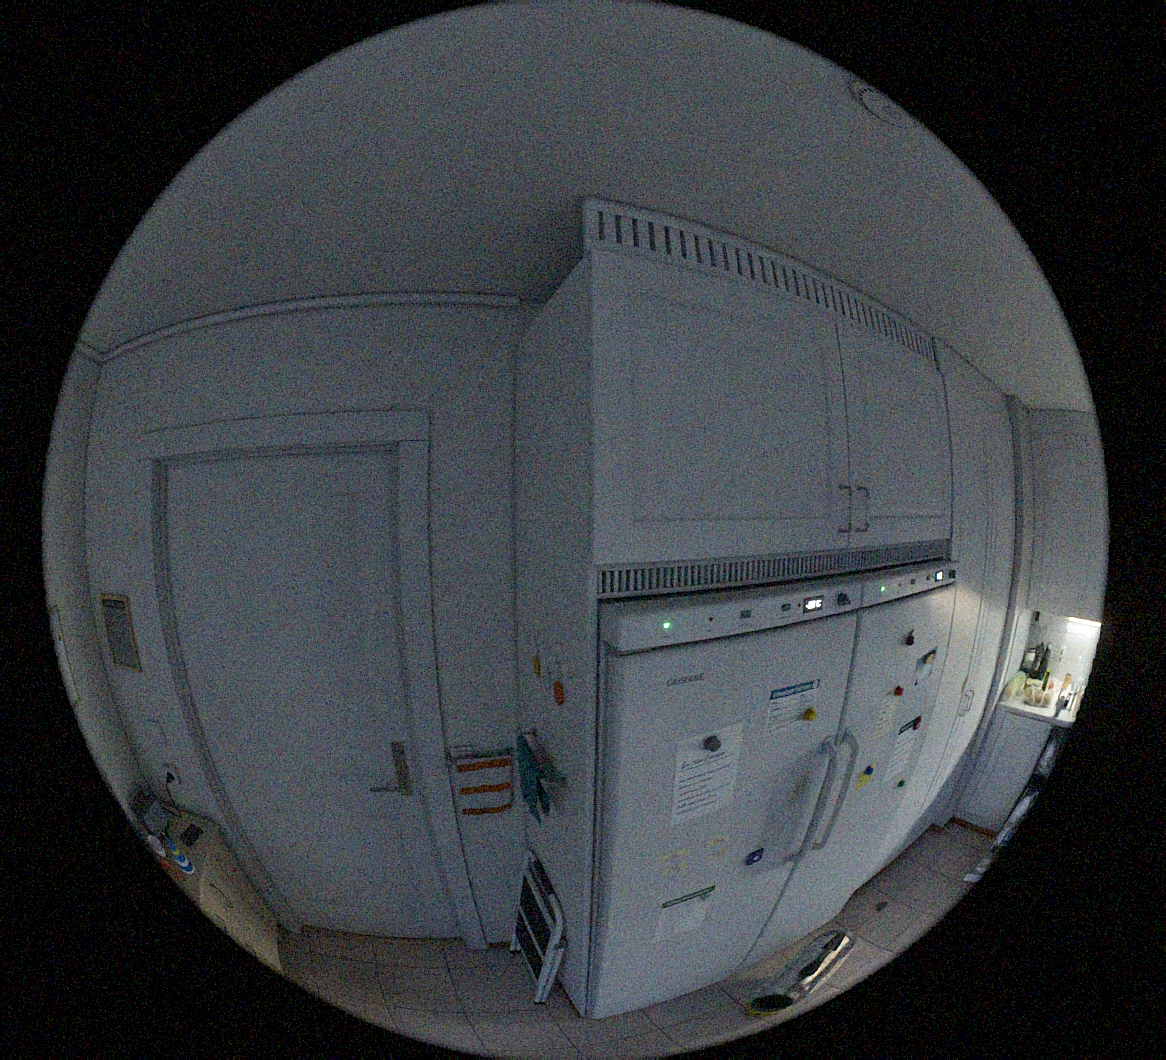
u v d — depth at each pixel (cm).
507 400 130.1
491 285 117.4
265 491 116.2
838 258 84.3
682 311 79.1
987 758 146.6
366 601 128.2
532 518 113.5
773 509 88.0
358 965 101.9
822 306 93.5
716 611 78.1
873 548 102.9
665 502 80.0
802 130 42.1
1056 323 47.7
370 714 130.7
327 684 125.3
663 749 77.3
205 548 110.0
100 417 81.0
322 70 20.5
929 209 48.0
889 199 52.3
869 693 96.9
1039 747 99.2
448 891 136.8
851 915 123.1
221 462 110.2
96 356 68.0
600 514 76.5
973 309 81.2
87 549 81.9
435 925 138.4
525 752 106.3
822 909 113.0
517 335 129.5
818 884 105.7
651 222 78.4
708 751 80.6
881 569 105.5
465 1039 62.4
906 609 99.5
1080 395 76.7
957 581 120.6
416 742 127.4
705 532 82.9
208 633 111.1
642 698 75.1
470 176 64.7
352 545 127.0
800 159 50.9
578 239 92.6
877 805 109.2
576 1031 79.5
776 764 87.5
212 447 101.8
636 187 70.0
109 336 66.4
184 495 105.9
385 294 113.7
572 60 33.8
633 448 77.9
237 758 114.2
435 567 126.9
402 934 133.4
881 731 101.7
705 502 82.6
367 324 115.5
